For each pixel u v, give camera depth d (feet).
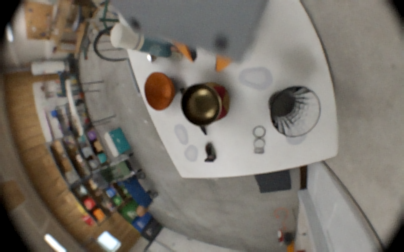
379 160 0.378
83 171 9.528
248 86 0.813
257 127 0.875
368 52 0.329
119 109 6.771
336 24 0.488
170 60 1.002
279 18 0.553
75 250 3.749
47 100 6.943
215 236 7.739
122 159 7.524
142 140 6.543
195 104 0.849
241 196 4.794
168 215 9.919
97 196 9.868
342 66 0.648
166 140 1.369
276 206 4.187
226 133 1.012
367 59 0.360
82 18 1.505
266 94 0.778
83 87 10.140
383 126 0.343
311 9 0.653
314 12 0.643
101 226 8.447
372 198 0.386
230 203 5.263
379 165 0.373
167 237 11.243
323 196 1.968
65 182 6.413
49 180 5.673
